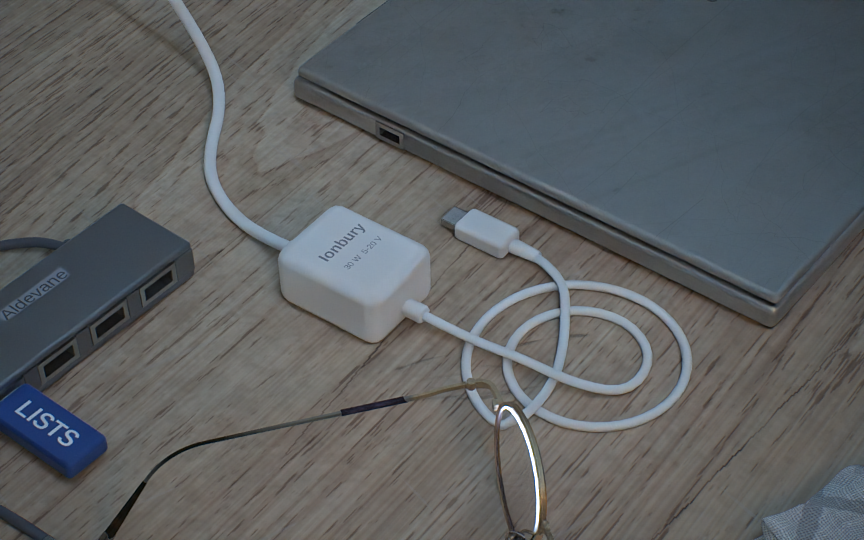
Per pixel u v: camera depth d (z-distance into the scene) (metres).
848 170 0.674
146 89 0.754
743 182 0.671
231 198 0.702
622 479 0.595
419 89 0.717
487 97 0.712
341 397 0.625
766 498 0.587
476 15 0.752
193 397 0.627
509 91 0.714
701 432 0.609
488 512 0.586
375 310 0.628
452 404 0.621
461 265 0.671
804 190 0.667
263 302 0.660
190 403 0.625
